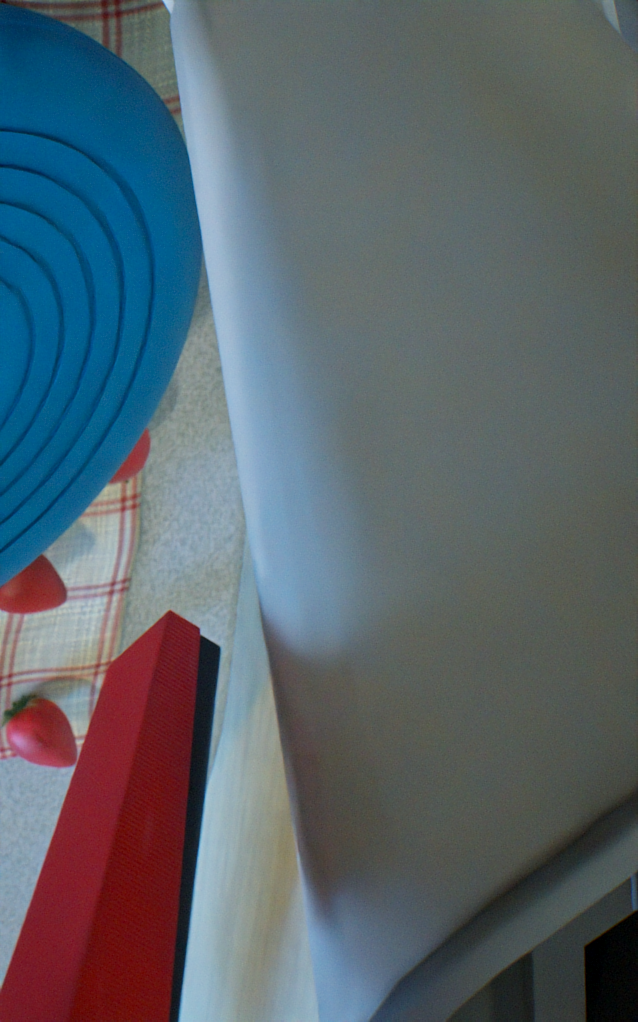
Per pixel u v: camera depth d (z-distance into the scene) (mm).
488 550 132
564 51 150
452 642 130
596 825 121
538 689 127
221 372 800
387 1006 123
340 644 134
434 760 127
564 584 129
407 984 122
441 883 124
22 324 660
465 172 145
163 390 712
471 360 139
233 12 160
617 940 160
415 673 130
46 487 704
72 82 622
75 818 140
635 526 129
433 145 147
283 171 151
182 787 139
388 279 144
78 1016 121
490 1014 155
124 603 841
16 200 634
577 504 131
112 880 130
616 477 131
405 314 142
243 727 1091
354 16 155
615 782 122
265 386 145
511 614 130
